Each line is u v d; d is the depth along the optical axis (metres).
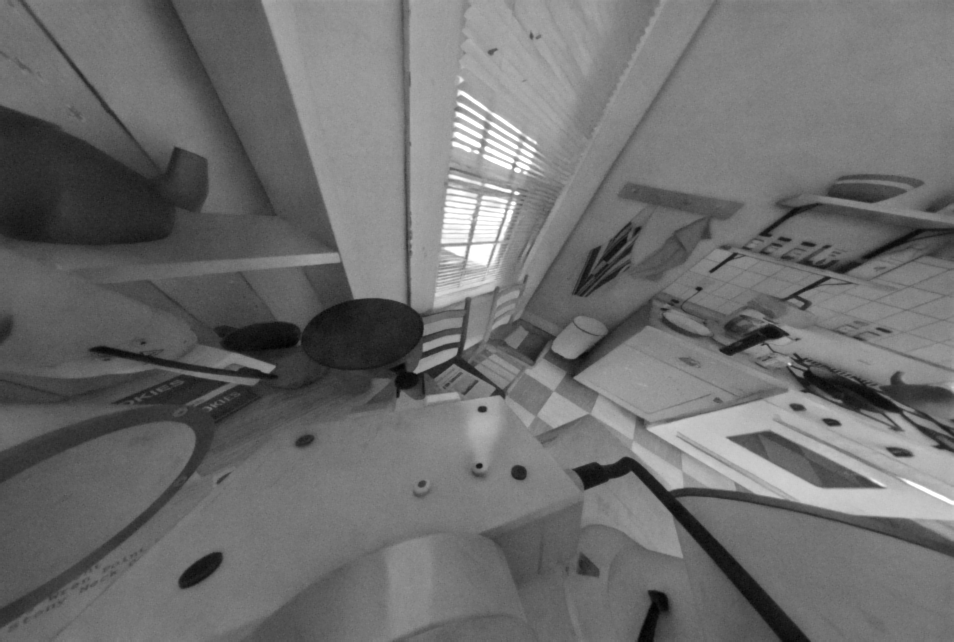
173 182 0.202
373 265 0.583
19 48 0.177
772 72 0.846
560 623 0.239
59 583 0.069
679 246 1.205
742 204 1.048
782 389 0.885
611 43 0.586
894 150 0.789
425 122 0.420
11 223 0.155
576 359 1.931
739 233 1.114
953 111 0.704
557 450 0.406
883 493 0.844
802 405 0.847
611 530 0.300
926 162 0.768
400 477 0.074
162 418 0.087
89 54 0.195
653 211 1.267
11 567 0.060
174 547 0.052
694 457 1.327
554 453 0.400
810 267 0.908
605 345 1.579
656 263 1.320
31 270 0.110
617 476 0.092
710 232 1.174
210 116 0.257
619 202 1.339
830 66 0.779
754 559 0.065
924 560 0.055
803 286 1.078
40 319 0.112
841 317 1.057
